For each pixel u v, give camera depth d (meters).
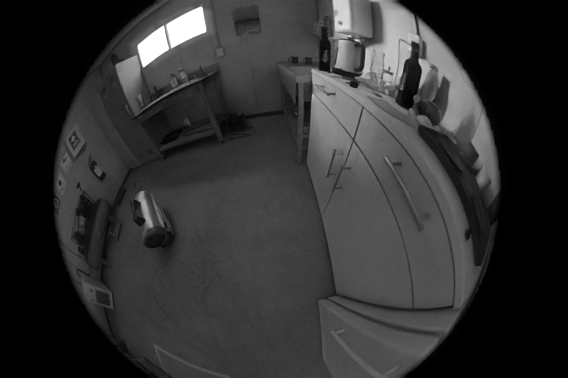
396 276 0.221
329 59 0.477
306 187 1.159
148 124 1.289
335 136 0.559
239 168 1.346
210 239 0.966
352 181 0.476
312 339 0.518
